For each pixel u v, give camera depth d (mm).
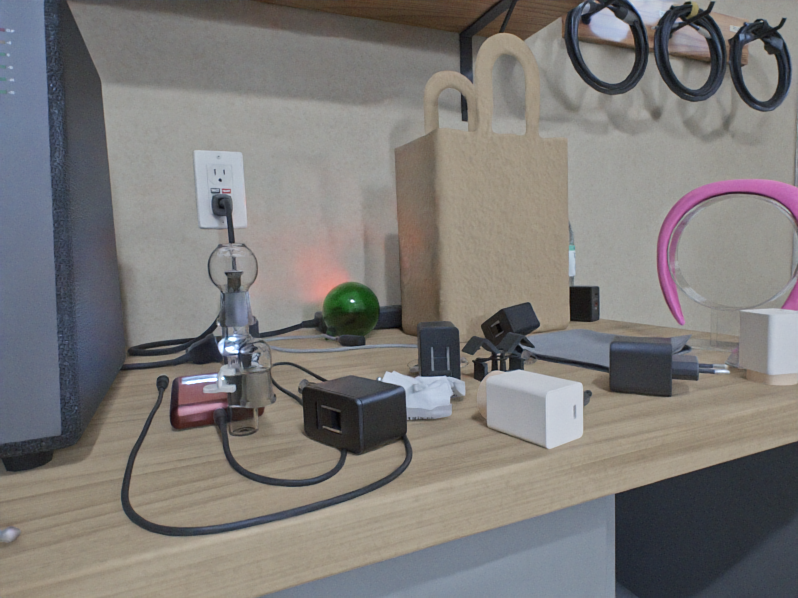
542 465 273
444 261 615
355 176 841
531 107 653
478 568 292
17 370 275
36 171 296
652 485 724
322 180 819
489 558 294
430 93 733
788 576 564
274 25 774
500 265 651
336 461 281
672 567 703
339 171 830
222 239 766
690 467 320
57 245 293
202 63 738
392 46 851
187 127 736
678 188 1138
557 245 690
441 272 619
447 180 607
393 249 876
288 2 766
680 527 687
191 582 206
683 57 1117
